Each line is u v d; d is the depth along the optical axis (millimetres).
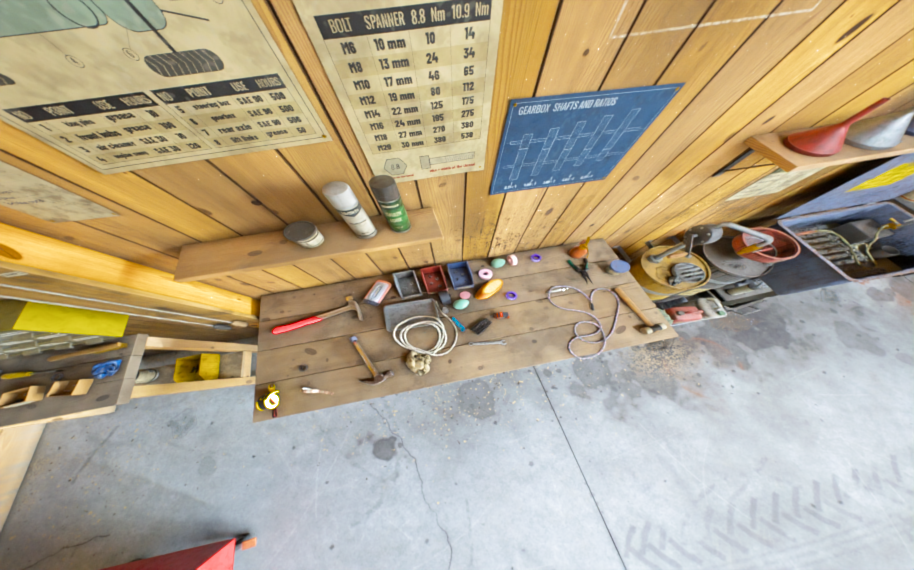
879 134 671
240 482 1502
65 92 352
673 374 1740
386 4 329
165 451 1587
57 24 293
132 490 1495
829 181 1167
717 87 553
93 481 1521
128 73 345
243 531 1396
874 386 1676
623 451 1534
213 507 1449
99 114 384
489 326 1080
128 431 1646
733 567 1287
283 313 1130
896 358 1759
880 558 1291
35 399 926
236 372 1532
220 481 1507
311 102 427
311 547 1358
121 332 1013
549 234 1140
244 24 322
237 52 347
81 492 1496
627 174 805
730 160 840
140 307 753
